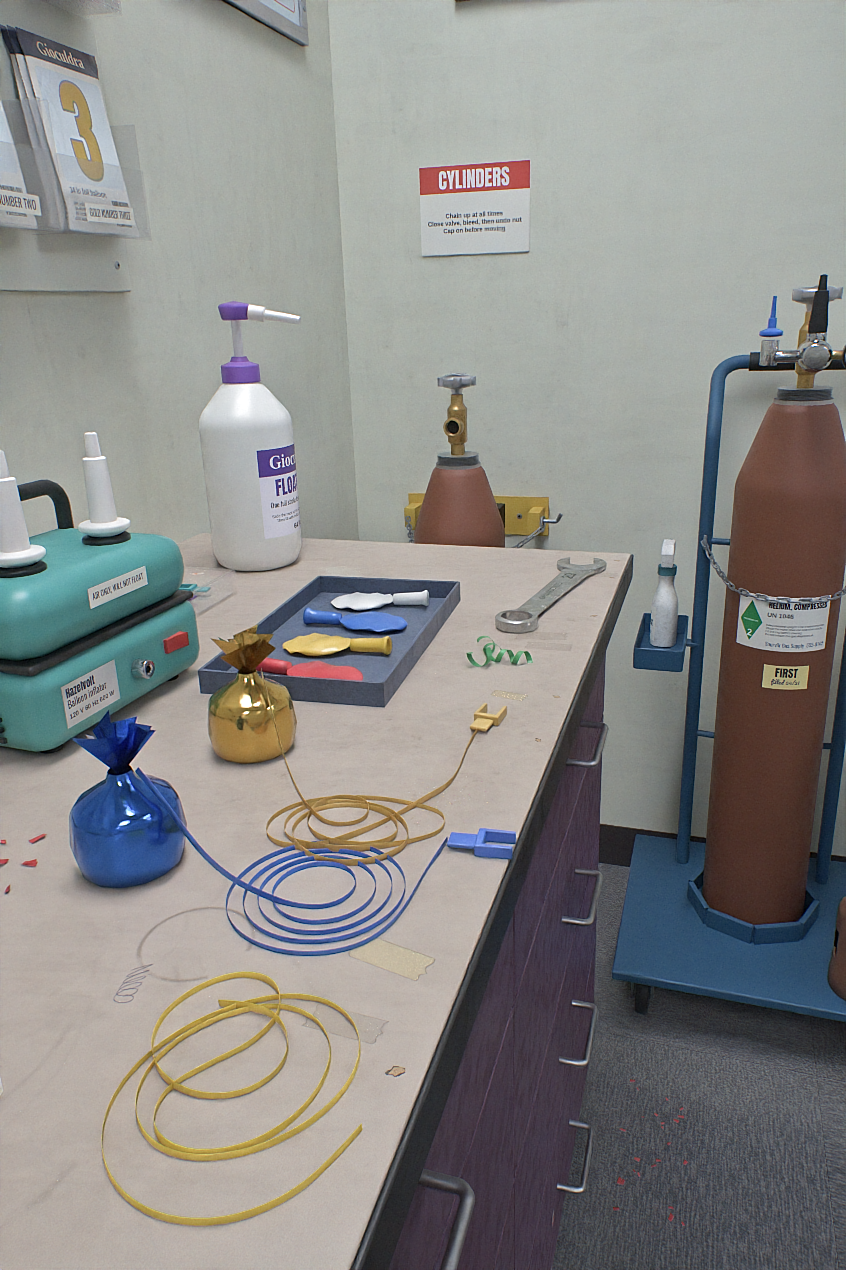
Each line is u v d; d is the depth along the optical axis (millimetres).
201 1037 438
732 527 1528
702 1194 1355
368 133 1763
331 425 1858
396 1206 371
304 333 1711
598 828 1350
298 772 681
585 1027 1368
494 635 946
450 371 1864
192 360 1362
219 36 1376
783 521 1433
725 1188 1363
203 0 1331
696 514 1817
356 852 575
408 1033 436
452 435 1720
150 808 546
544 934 910
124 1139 387
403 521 2000
